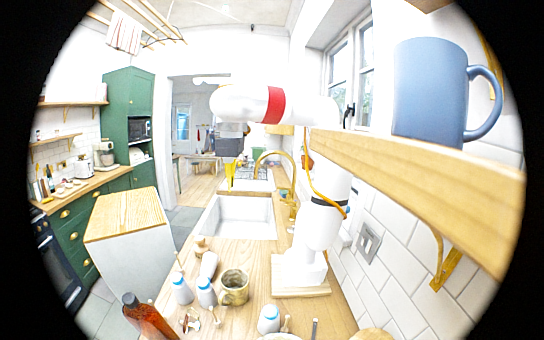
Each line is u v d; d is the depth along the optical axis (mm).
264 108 314
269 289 490
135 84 1467
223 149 369
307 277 481
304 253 477
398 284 259
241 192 1271
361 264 410
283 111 323
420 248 228
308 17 1000
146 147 2097
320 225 337
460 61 66
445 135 90
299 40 1344
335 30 840
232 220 1323
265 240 749
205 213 989
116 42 562
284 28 1769
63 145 865
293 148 1507
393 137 69
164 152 2184
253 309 410
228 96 303
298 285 490
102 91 1228
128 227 811
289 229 837
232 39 1825
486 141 116
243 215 1319
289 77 1904
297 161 1459
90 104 1096
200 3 1136
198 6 1184
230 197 1266
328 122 374
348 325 350
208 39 1784
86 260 797
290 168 1603
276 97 307
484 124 67
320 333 335
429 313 156
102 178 1161
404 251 267
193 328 311
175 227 2079
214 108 313
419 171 52
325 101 362
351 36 730
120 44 596
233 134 383
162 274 990
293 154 1492
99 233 665
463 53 62
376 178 80
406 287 234
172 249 1028
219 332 318
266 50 1922
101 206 929
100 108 1357
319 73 1249
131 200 1130
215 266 520
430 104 93
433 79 85
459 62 66
